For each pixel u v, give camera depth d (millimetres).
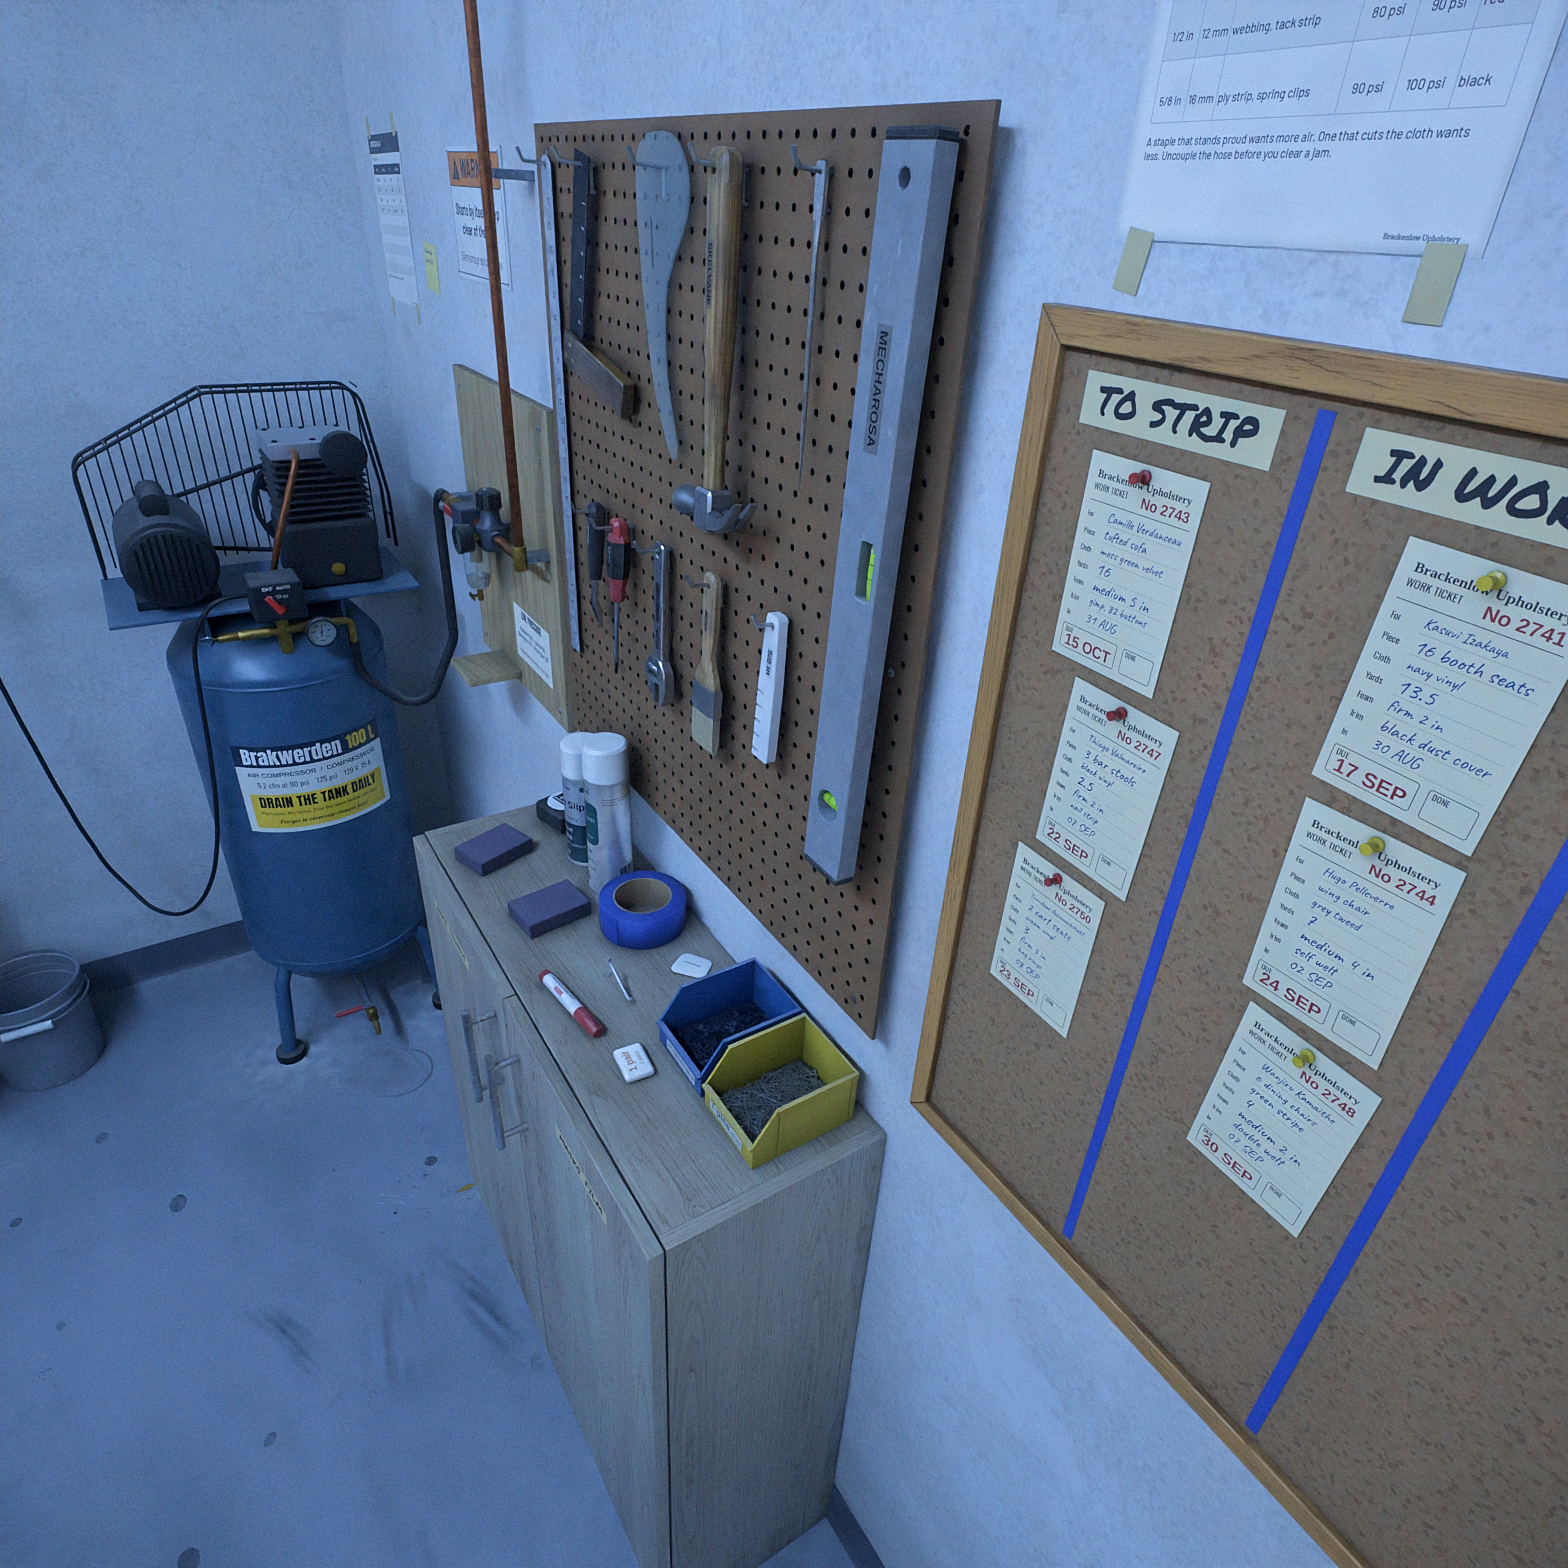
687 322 1001
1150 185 574
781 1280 1130
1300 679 559
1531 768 473
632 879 1413
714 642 1082
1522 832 483
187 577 1781
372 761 2083
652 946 1356
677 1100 1134
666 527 1153
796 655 981
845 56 757
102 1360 1711
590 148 1085
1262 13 501
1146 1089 739
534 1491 1576
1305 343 507
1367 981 568
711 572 1057
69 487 1963
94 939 2393
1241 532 568
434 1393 1695
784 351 874
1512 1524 576
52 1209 1950
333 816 2056
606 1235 1092
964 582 788
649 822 1499
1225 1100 677
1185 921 670
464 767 2487
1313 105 491
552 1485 1585
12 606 2001
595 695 1491
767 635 980
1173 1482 841
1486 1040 521
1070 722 713
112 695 2173
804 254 818
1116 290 610
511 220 1383
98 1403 1652
